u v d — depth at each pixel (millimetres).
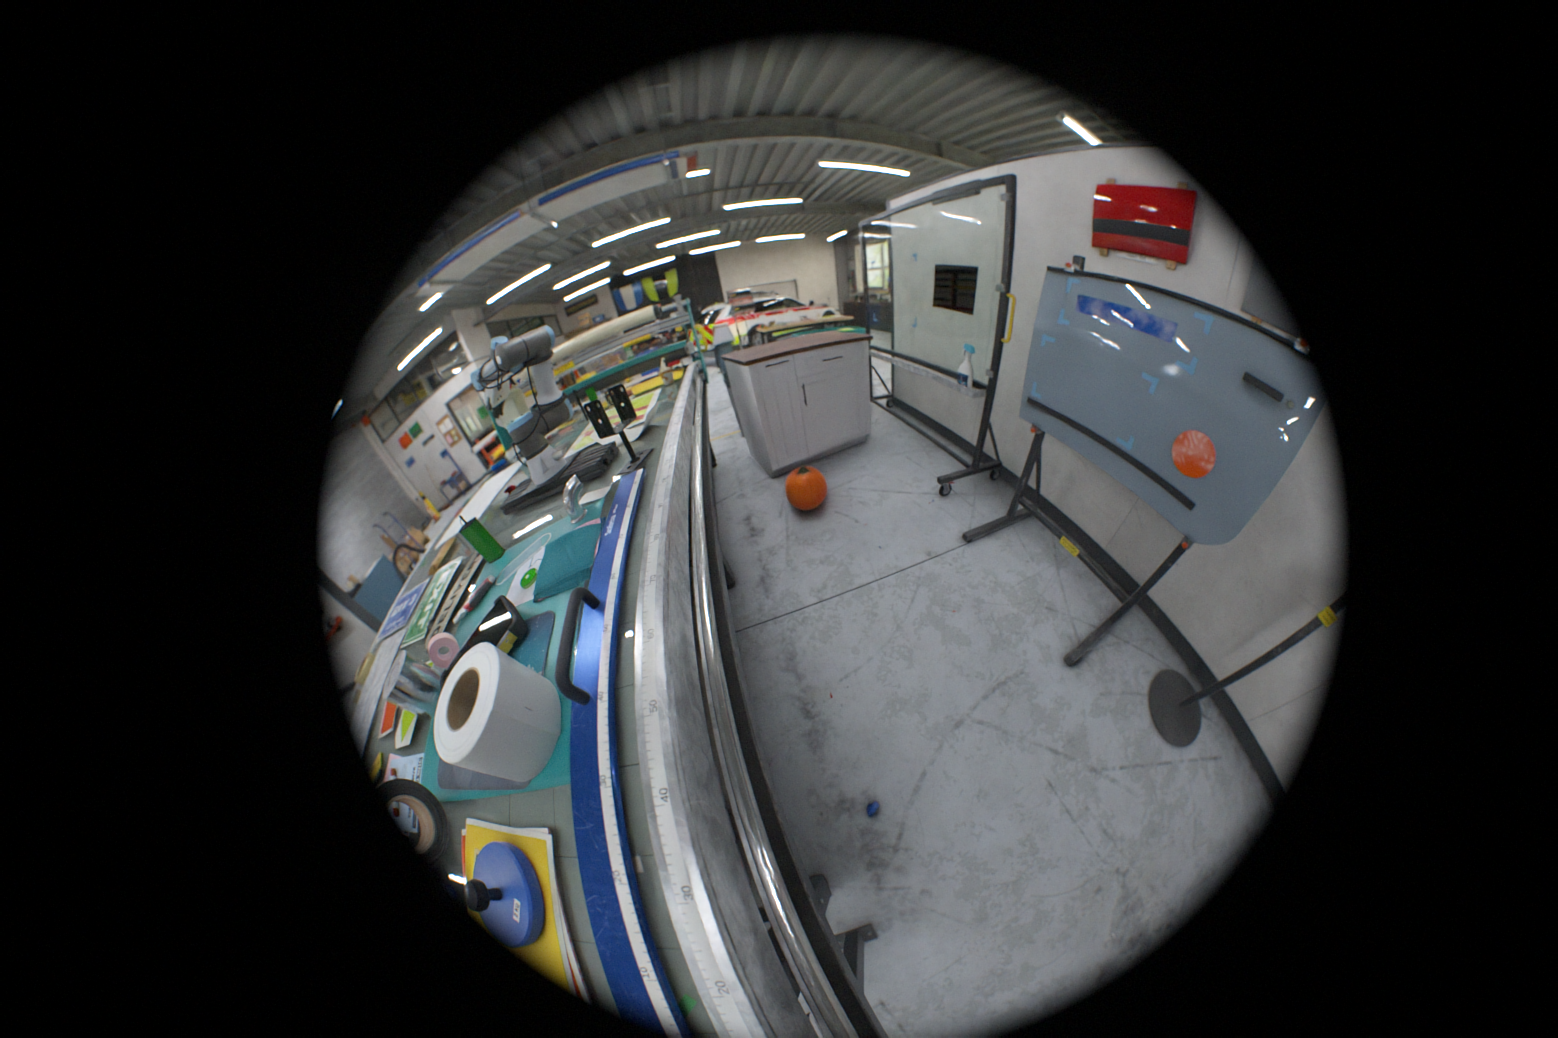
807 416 1941
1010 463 1842
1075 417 928
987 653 1136
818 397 1892
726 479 2253
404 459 2587
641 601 374
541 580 396
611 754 219
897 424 2668
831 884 608
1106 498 1211
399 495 2589
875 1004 264
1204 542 549
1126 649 997
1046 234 796
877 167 2211
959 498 1844
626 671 310
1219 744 518
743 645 1276
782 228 6201
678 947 102
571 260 3164
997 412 1772
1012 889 497
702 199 3001
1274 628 390
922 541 1614
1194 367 405
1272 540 399
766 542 1717
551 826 162
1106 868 429
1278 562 378
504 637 292
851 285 8761
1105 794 626
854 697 1082
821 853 688
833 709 1056
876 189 3633
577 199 988
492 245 819
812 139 1532
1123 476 820
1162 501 683
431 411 2619
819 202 4195
